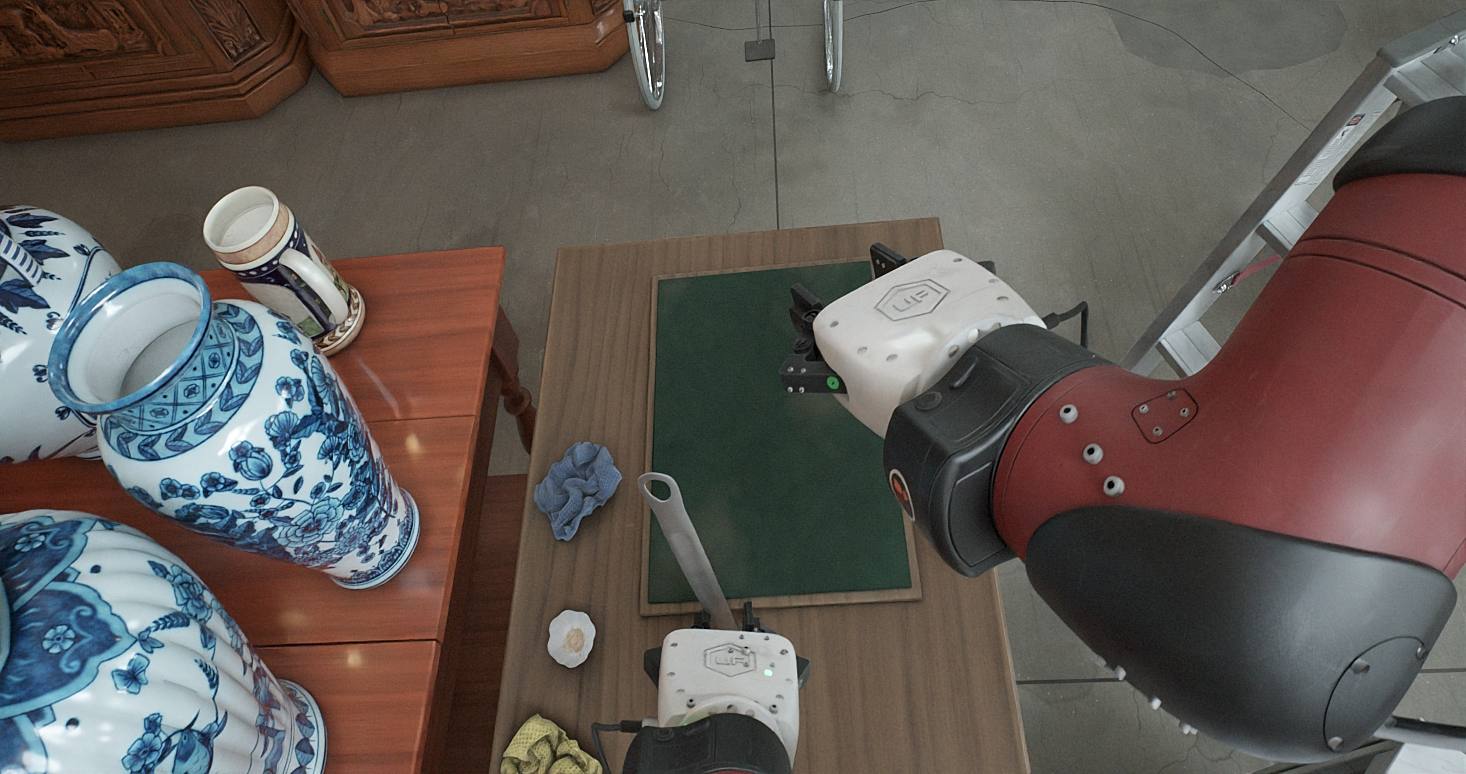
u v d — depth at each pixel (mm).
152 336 642
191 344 568
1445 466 210
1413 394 212
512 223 2156
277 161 2379
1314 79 2089
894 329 407
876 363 393
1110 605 256
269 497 646
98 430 621
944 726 761
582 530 897
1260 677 220
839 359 421
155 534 931
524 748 754
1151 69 2170
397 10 2257
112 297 611
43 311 809
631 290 1051
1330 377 223
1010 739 749
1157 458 255
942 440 320
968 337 370
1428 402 210
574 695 812
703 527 871
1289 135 2010
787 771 448
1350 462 217
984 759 744
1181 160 2009
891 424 351
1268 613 218
